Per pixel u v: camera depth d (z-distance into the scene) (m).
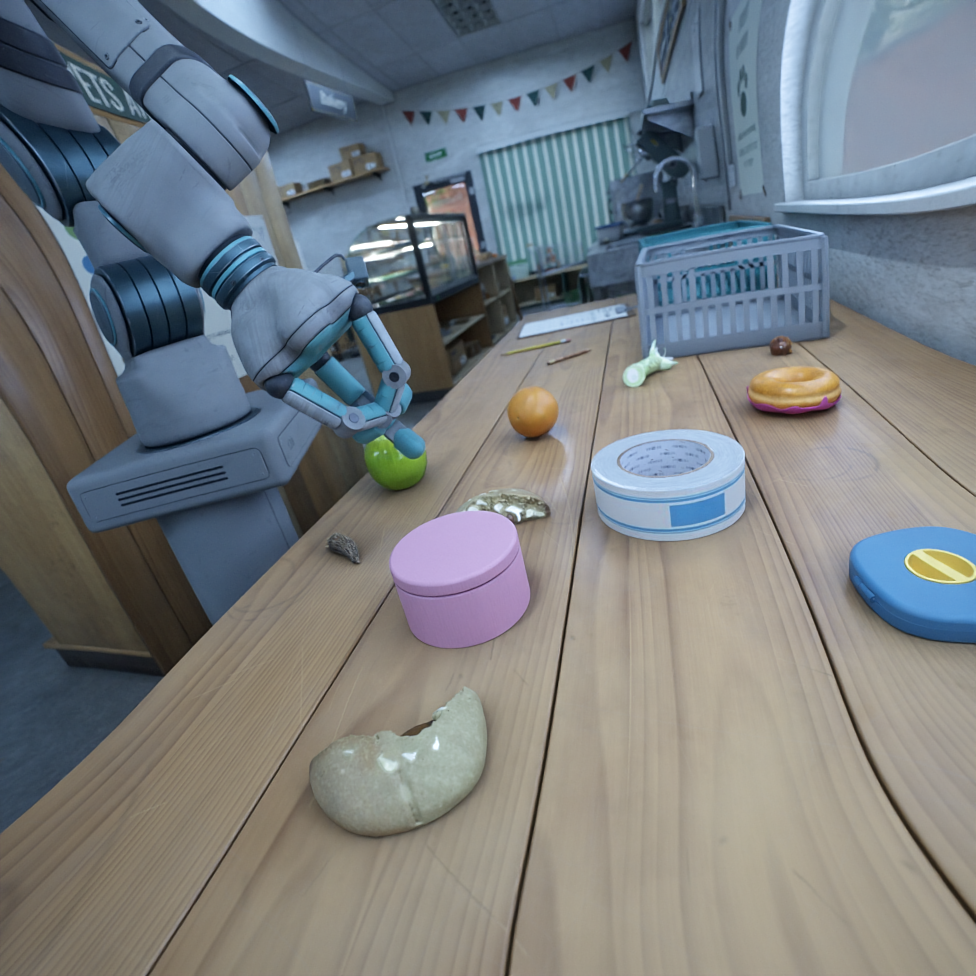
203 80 0.378
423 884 0.228
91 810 0.303
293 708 0.351
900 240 0.804
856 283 1.003
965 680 0.261
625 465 0.499
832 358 0.757
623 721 0.289
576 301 7.079
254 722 0.345
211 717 0.356
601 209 7.805
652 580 0.393
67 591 1.599
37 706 1.670
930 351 0.700
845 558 0.367
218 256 0.395
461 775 0.263
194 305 0.664
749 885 0.202
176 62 0.386
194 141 0.371
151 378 0.643
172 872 0.258
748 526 0.429
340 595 0.465
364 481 0.707
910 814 0.215
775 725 0.264
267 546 0.762
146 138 0.363
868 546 0.344
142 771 0.320
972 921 0.195
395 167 8.243
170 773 0.314
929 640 0.285
